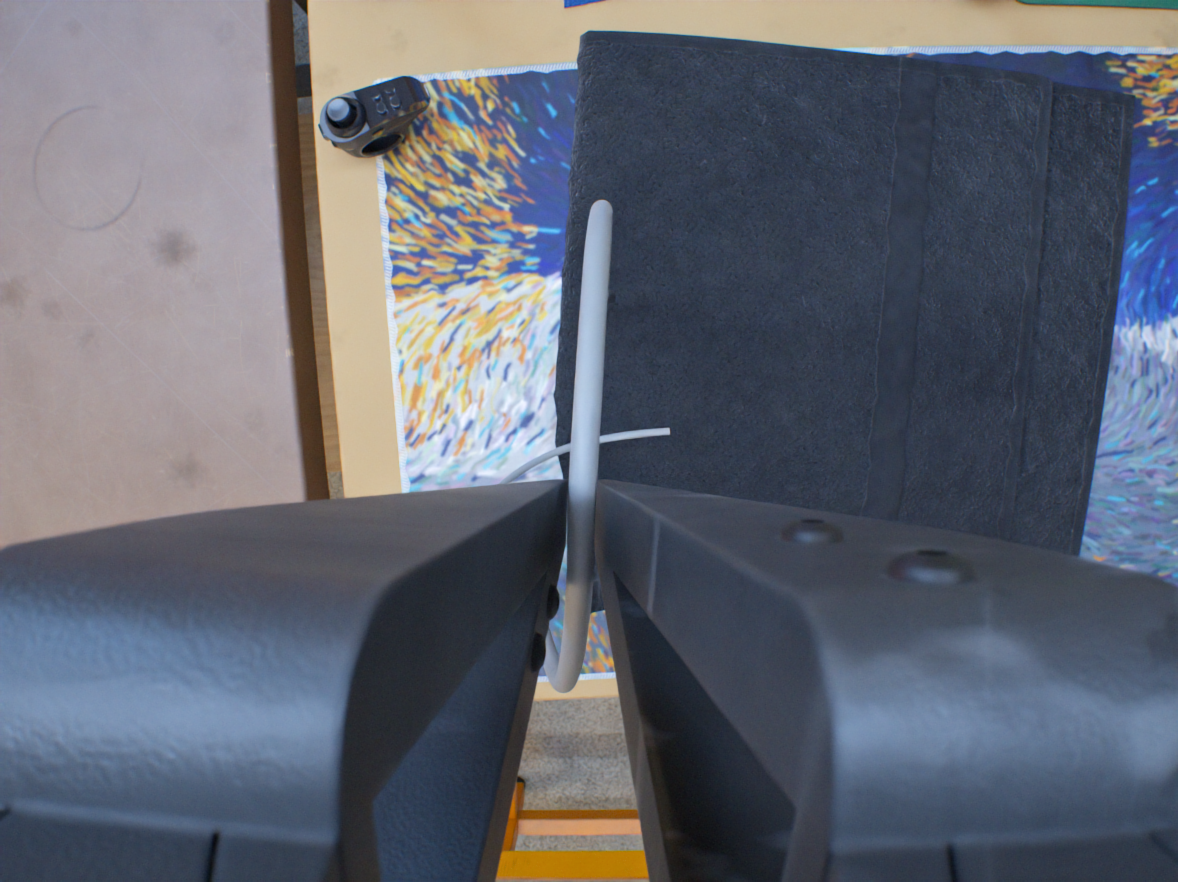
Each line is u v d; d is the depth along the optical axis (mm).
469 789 66
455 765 68
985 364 377
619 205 372
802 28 369
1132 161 371
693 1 368
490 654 79
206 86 377
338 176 381
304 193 851
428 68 374
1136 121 369
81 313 392
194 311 391
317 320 867
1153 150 370
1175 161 371
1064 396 382
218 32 373
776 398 381
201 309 391
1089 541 395
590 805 1380
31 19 373
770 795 66
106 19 373
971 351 377
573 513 97
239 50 374
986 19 366
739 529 55
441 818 64
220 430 398
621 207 372
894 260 372
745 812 65
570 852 475
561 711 1359
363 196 382
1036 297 377
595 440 96
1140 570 397
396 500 66
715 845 62
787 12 368
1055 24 365
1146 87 367
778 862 61
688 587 54
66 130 380
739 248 373
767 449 384
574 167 373
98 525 405
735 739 71
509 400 392
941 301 374
